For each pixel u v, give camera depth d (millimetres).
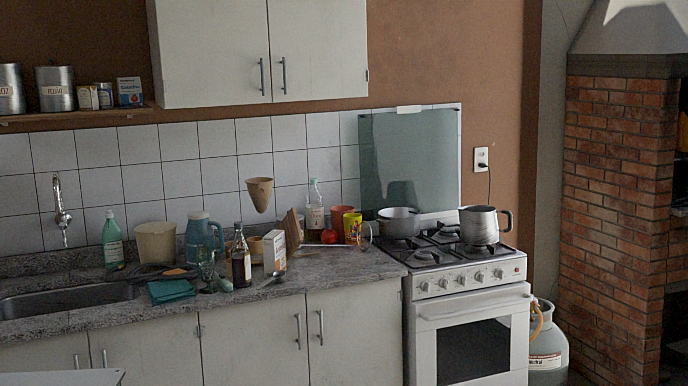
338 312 2495
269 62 2480
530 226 3444
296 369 2477
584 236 3343
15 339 2065
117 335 2213
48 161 2550
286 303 2411
